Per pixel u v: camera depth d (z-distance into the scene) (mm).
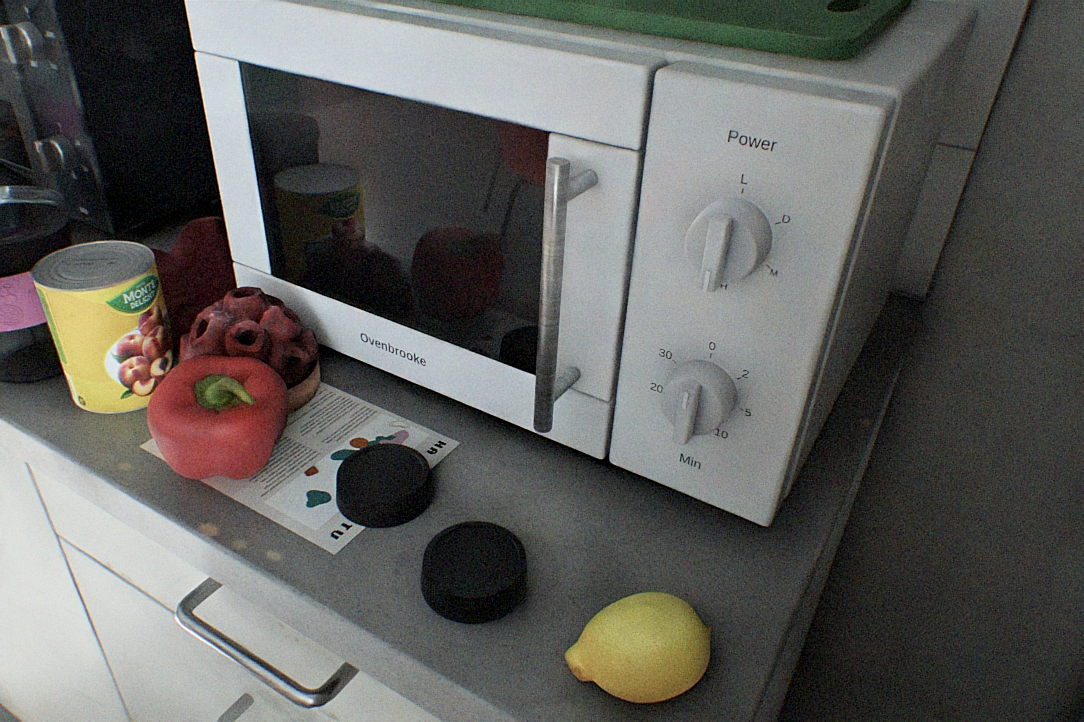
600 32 450
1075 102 653
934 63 444
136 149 769
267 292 639
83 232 820
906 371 831
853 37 415
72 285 523
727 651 425
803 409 437
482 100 450
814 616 1046
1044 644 890
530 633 429
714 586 463
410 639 423
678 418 438
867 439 592
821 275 393
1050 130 671
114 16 711
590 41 435
